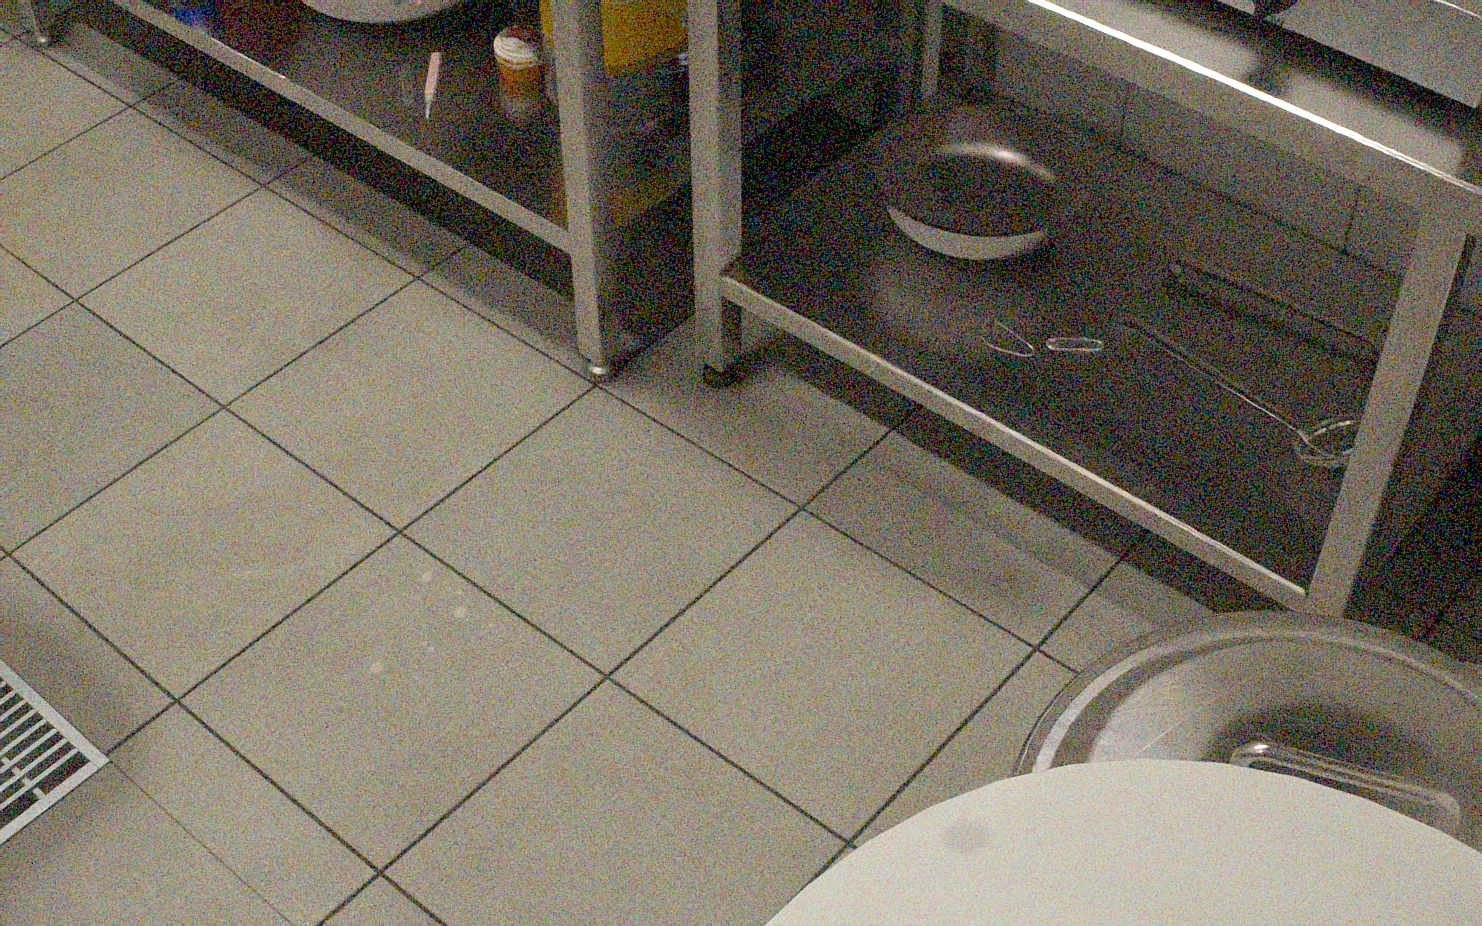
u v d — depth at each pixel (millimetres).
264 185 2418
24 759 1766
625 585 1921
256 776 1751
